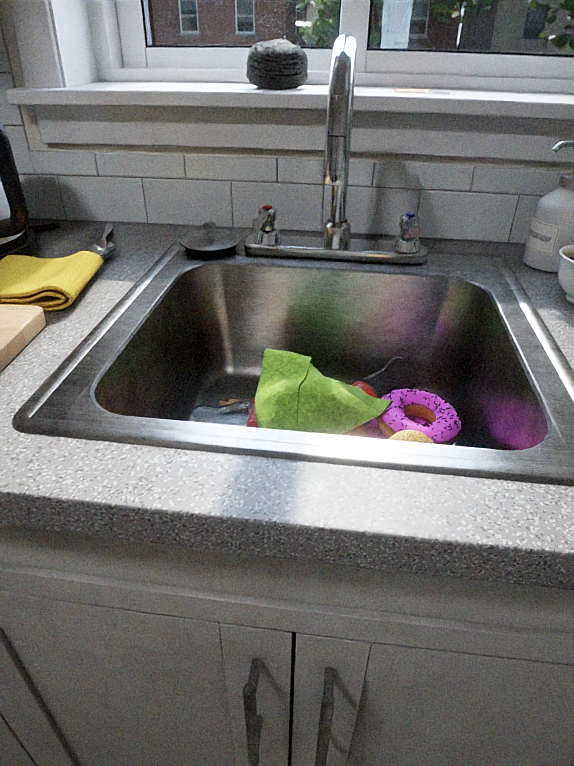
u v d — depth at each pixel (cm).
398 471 39.4
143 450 41.0
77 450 40.9
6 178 63.7
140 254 77.2
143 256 76.5
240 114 77.6
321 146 78.6
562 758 56.9
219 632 49.4
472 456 40.5
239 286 75.8
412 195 81.4
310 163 80.8
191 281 73.6
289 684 53.3
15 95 77.3
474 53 80.7
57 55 77.0
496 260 76.2
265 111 76.9
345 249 74.3
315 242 76.6
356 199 82.9
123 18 87.0
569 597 41.2
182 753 69.8
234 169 82.8
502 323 60.1
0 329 52.8
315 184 82.6
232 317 78.4
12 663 59.4
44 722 68.3
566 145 65.9
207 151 82.3
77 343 55.0
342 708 54.7
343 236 73.9
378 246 75.5
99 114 80.1
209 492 37.4
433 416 65.4
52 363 51.6
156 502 36.5
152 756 71.9
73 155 84.7
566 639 43.3
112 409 52.2
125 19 87.0
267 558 43.3
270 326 78.3
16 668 60.1
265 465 39.8
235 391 79.3
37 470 39.0
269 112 76.9
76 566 47.7
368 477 38.8
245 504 36.4
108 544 45.1
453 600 43.2
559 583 34.8
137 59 90.3
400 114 74.8
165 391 66.3
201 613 47.9
